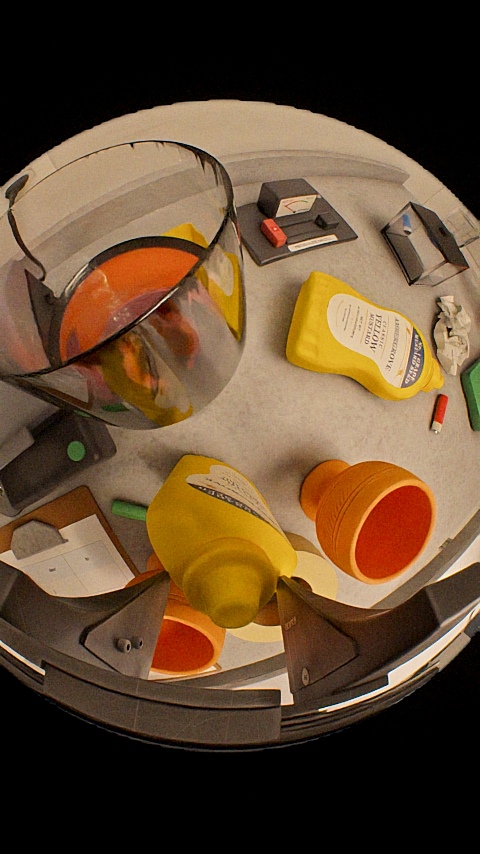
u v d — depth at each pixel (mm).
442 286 286
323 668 55
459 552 283
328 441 283
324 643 60
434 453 290
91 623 51
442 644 290
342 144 184
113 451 252
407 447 288
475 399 267
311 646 69
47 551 269
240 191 270
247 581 98
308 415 281
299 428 281
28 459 213
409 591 297
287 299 277
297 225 262
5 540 267
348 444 284
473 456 296
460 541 305
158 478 277
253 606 89
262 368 278
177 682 305
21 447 178
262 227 253
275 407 279
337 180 274
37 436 214
